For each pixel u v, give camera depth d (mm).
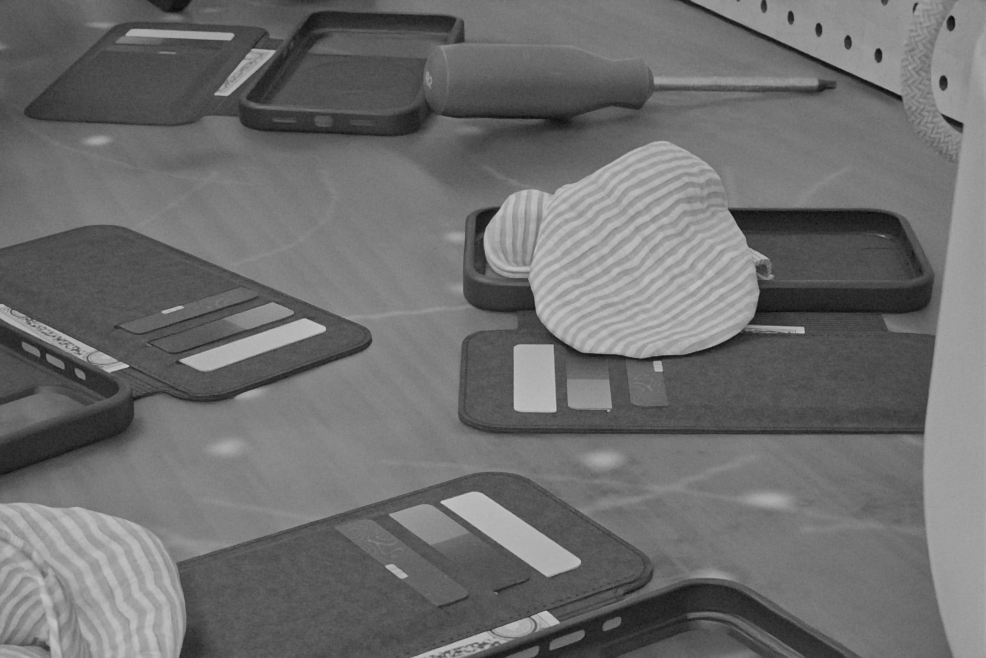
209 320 712
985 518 343
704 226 721
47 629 502
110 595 507
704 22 1072
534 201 734
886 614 544
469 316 725
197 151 887
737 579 560
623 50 1026
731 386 661
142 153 884
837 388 660
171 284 739
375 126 904
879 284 721
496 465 622
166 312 716
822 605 548
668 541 579
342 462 623
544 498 598
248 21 1074
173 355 688
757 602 526
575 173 862
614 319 692
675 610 537
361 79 976
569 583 555
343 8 1098
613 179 717
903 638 533
